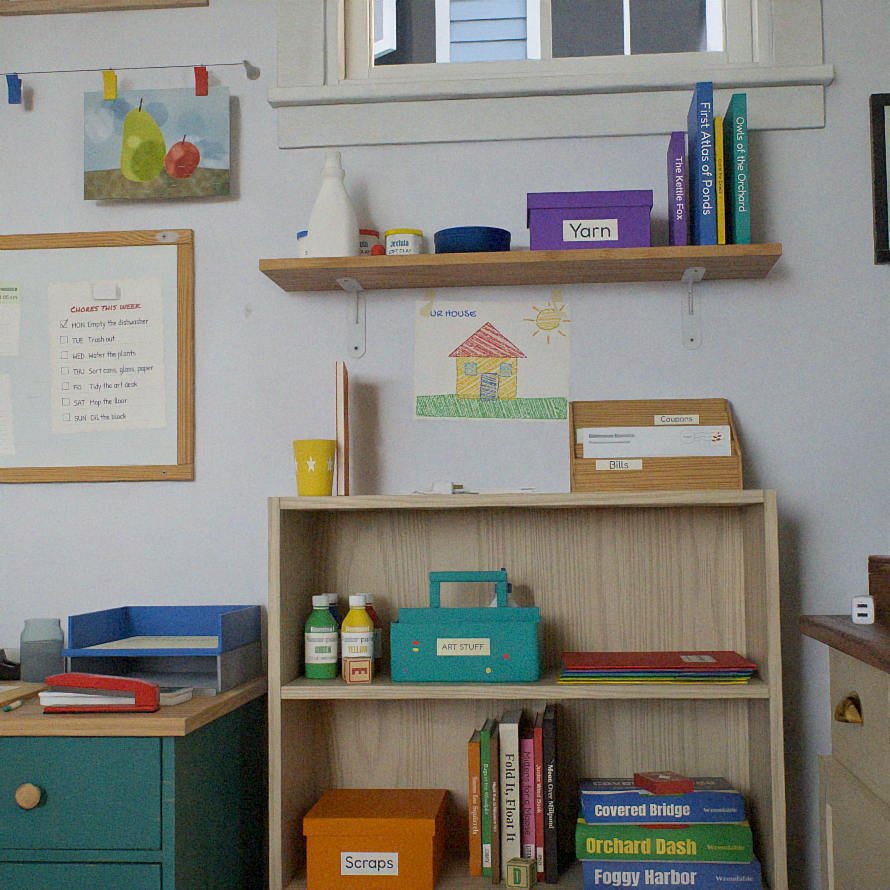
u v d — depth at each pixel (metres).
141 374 2.608
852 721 1.859
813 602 2.483
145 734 1.967
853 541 2.484
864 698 1.844
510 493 2.247
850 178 2.523
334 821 2.248
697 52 2.658
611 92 2.557
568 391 2.544
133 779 1.983
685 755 2.481
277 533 2.275
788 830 2.463
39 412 2.622
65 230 2.652
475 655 2.280
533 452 2.545
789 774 2.469
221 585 2.583
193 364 2.607
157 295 2.614
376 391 2.578
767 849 2.242
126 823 1.980
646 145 2.561
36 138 2.668
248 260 2.616
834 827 2.030
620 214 2.373
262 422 2.594
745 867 2.187
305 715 2.460
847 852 1.934
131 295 2.619
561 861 2.423
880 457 2.488
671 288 2.540
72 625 2.287
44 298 2.635
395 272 2.424
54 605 2.609
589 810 2.259
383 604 2.547
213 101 2.584
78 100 2.665
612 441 2.363
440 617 2.371
